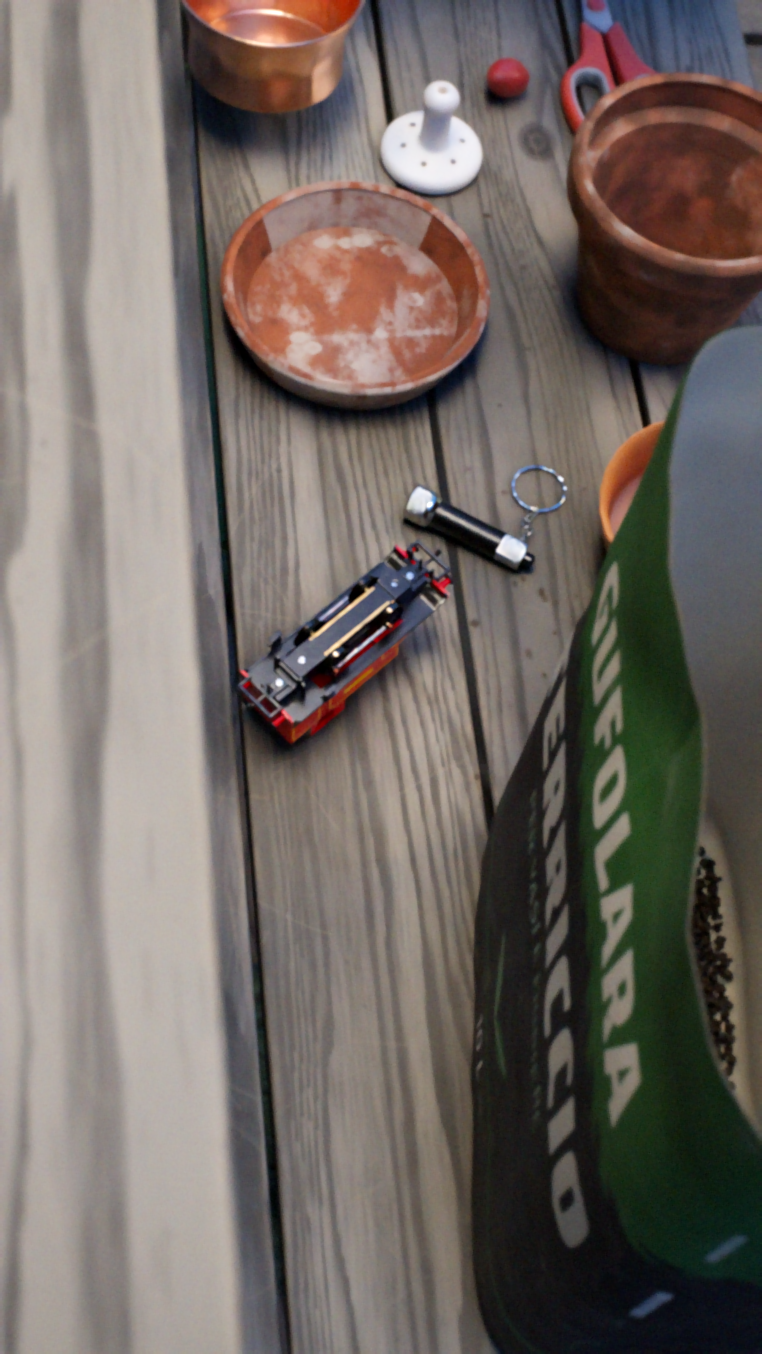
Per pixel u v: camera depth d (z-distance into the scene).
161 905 0.349
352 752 0.823
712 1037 0.766
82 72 0.448
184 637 0.377
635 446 0.843
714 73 1.051
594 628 0.568
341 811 0.809
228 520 0.875
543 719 0.650
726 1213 0.441
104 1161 0.326
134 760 0.363
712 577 0.634
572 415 0.925
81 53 0.451
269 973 0.771
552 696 0.636
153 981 0.342
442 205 0.982
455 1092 0.755
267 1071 0.766
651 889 0.477
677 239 0.971
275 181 0.978
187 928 0.348
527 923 0.646
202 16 0.965
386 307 0.936
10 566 0.381
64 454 0.395
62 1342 0.311
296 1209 0.726
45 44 0.451
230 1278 0.319
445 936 0.787
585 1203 0.526
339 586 0.863
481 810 0.817
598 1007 0.516
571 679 0.595
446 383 0.926
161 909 0.349
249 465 0.890
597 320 0.935
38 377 0.404
